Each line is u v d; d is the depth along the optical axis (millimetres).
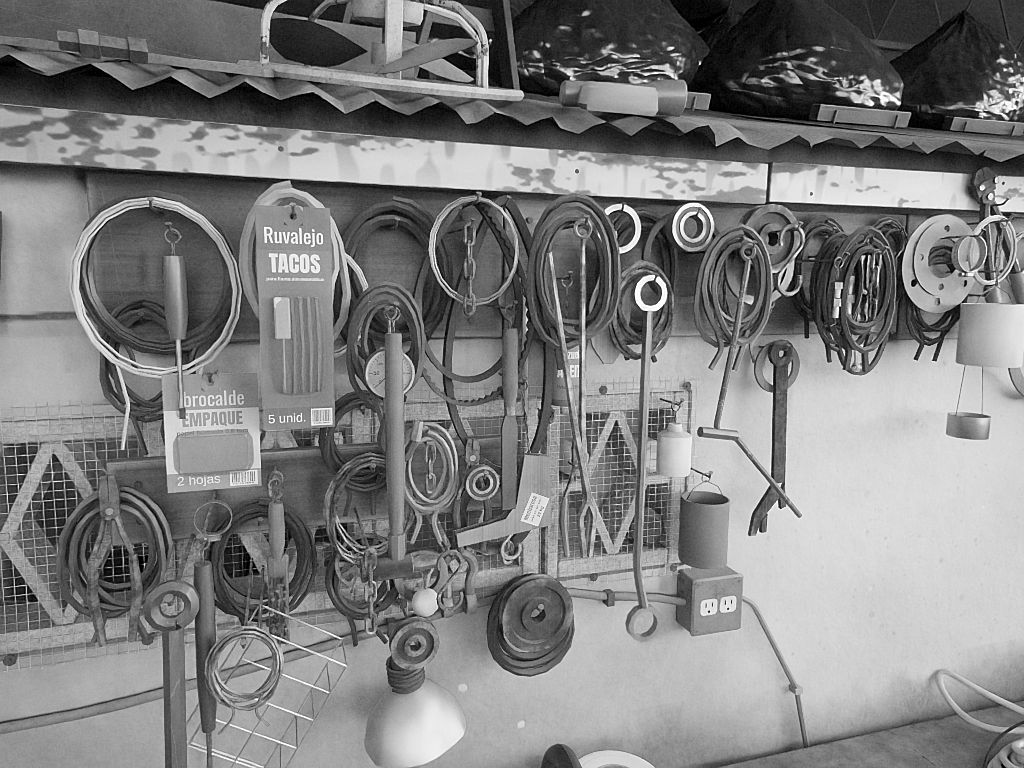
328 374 884
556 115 1062
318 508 1025
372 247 1015
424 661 988
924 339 1291
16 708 971
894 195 1220
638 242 1146
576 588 1220
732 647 1342
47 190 903
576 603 1223
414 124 1033
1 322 906
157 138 861
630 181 1063
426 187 972
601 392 1174
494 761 1213
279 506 927
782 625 1373
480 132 1065
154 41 1203
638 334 1141
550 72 2063
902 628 1472
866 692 1464
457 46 1018
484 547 1047
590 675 1251
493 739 1206
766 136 1077
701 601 1237
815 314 1177
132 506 930
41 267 912
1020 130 2684
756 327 1072
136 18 1177
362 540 1022
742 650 1350
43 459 953
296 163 913
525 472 1031
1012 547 1541
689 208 1070
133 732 1022
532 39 2063
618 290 993
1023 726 1476
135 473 943
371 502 1048
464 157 980
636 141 1146
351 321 900
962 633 1528
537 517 1046
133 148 855
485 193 1079
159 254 931
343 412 988
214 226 894
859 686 1455
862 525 1404
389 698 1014
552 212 945
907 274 1229
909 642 1483
